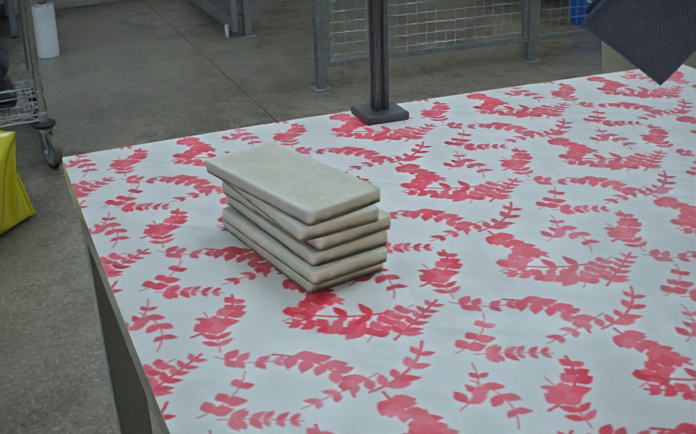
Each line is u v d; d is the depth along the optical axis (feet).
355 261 2.794
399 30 17.141
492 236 3.107
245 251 3.056
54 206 10.290
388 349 2.508
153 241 3.140
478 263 2.938
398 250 3.034
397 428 2.195
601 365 2.400
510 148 3.839
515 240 3.076
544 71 14.548
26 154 11.831
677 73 4.794
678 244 3.012
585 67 14.729
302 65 15.150
